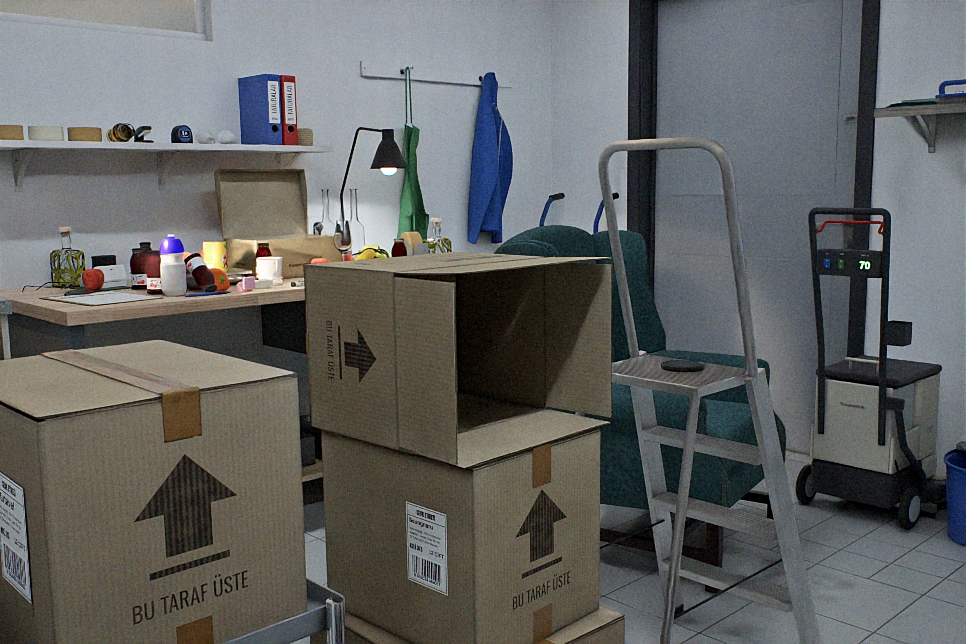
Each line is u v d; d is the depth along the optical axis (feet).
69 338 8.620
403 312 5.021
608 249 11.463
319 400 5.655
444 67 14.392
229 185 11.502
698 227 14.682
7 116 10.230
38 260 10.595
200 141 11.507
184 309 9.204
